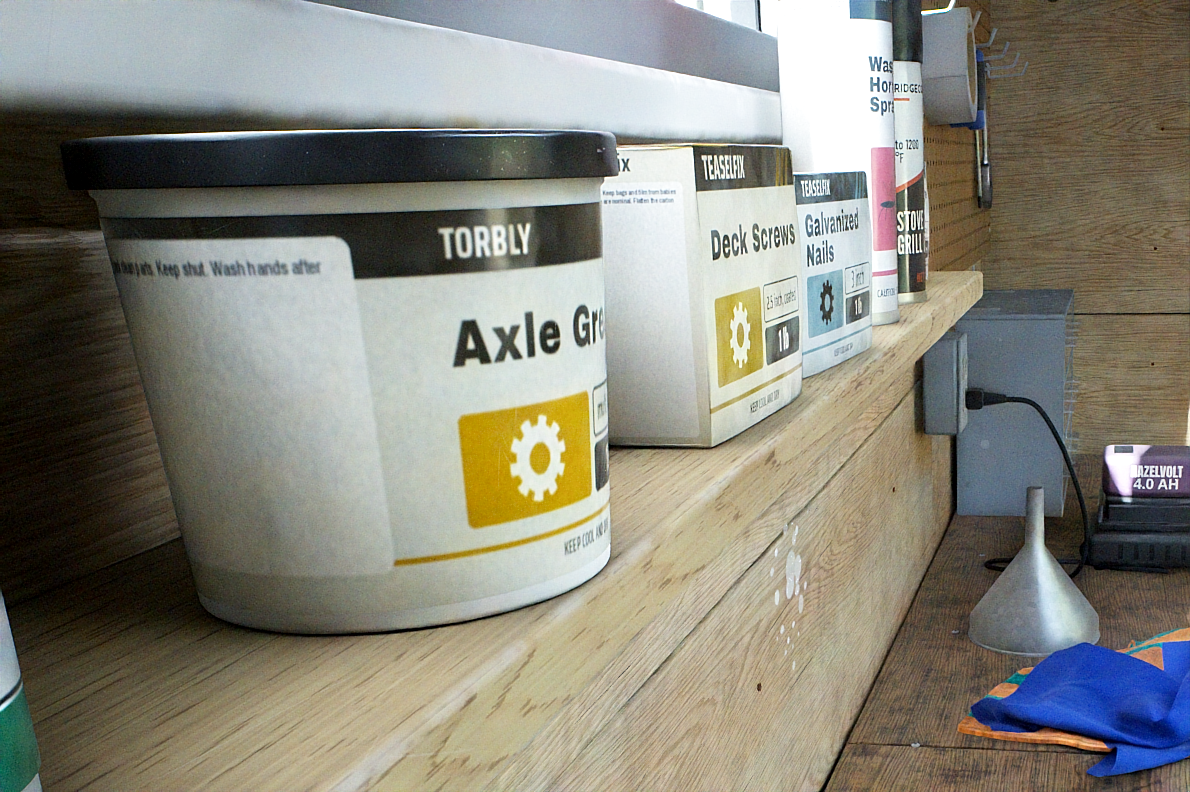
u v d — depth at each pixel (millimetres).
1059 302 2111
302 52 335
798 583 1077
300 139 235
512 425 272
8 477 302
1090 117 2316
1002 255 2409
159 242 248
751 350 474
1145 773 1185
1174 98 2286
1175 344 2409
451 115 412
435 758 232
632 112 563
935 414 1665
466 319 259
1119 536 1752
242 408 255
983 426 2022
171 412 264
